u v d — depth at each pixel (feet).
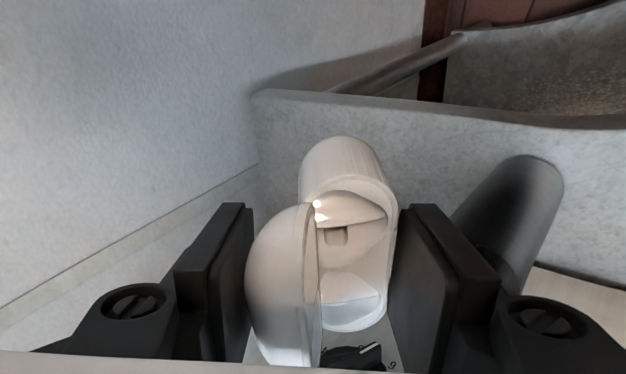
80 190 1.576
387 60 3.020
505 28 2.799
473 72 3.073
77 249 1.652
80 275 1.694
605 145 1.028
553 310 0.175
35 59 1.294
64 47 1.346
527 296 0.181
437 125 1.290
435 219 0.255
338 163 0.268
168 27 1.610
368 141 1.496
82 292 1.738
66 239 1.602
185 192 1.979
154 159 1.783
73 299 1.717
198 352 0.198
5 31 1.217
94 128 1.532
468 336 0.184
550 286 1.183
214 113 1.949
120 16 1.450
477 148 1.244
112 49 1.473
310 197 0.266
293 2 2.082
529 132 1.117
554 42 2.687
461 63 3.095
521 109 2.990
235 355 0.256
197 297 0.205
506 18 3.267
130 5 1.462
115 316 0.184
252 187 2.345
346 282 0.343
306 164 0.301
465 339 0.182
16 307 1.527
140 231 1.847
